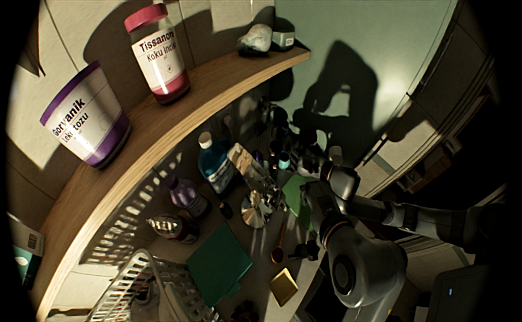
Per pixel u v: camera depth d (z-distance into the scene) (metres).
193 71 0.258
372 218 0.290
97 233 0.188
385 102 0.260
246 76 0.217
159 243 0.398
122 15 0.097
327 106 0.436
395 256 0.088
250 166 0.202
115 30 0.101
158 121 0.156
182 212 0.473
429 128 0.309
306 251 0.315
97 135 0.088
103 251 0.212
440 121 0.241
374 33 0.192
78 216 0.070
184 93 0.196
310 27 0.313
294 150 0.428
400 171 0.544
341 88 0.357
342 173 0.301
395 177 0.588
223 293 0.234
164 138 0.141
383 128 0.301
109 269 0.240
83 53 0.069
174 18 0.176
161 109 0.174
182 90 0.182
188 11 0.188
